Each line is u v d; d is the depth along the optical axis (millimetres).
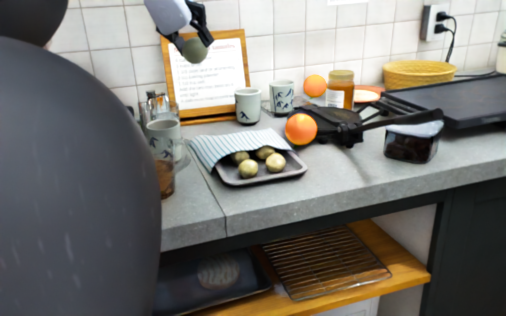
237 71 1229
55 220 195
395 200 882
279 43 1330
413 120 749
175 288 1004
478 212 990
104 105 228
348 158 936
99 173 209
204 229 734
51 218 194
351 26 1388
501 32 1594
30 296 202
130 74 1221
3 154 182
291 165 902
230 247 792
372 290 974
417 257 1072
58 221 196
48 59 225
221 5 1229
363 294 967
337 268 1049
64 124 199
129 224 228
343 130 957
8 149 183
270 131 1041
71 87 215
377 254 1094
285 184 834
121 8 1148
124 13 1155
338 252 1107
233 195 802
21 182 185
